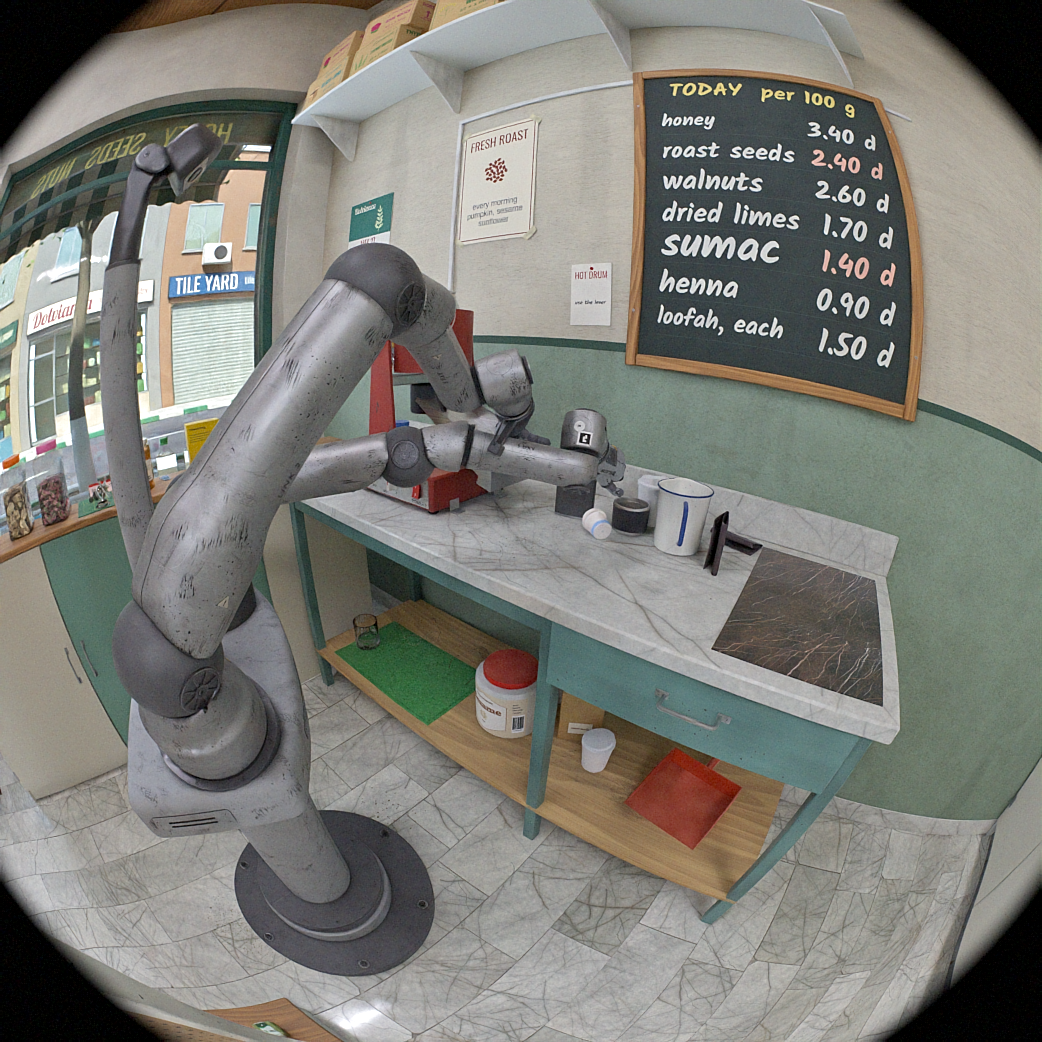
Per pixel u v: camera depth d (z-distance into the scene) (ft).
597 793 3.434
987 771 2.000
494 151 3.739
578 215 3.513
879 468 2.663
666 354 3.427
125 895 1.475
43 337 18.002
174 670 0.886
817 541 3.056
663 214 3.048
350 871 2.616
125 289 1.029
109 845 1.991
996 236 1.224
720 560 2.747
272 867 2.047
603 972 2.166
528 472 2.400
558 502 3.614
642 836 2.992
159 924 1.436
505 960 2.305
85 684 2.757
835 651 1.973
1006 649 2.012
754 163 2.450
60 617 2.520
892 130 1.463
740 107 2.270
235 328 34.124
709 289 3.053
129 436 1.231
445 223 4.384
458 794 3.962
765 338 2.917
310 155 4.923
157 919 1.488
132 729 1.226
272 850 1.914
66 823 1.718
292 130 4.722
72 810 2.008
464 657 5.143
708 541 3.287
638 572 2.801
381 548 3.504
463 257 4.377
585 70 2.863
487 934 2.547
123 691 3.173
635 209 3.138
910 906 1.567
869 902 2.033
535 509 3.742
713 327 3.132
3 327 12.162
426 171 4.318
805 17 0.839
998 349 1.706
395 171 4.588
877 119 1.515
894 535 2.684
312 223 5.497
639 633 2.197
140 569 0.879
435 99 3.903
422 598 6.357
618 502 3.441
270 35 2.767
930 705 2.598
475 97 3.618
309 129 4.661
